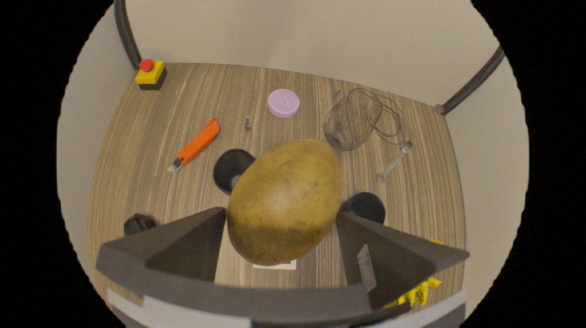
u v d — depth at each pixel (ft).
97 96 1.134
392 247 0.228
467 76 1.588
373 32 1.415
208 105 1.637
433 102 2.125
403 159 1.790
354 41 1.533
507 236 0.954
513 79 0.871
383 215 1.216
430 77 1.762
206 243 0.297
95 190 1.170
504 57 0.914
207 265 0.294
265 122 1.668
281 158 0.402
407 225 1.555
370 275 0.268
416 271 0.172
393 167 1.736
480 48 1.165
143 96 1.559
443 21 1.108
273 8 1.286
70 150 0.842
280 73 1.895
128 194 1.246
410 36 1.368
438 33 1.245
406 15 1.187
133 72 1.634
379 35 1.432
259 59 1.789
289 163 0.389
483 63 1.319
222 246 1.272
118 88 1.440
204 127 1.559
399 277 0.199
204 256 0.282
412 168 1.775
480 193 1.534
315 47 1.637
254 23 1.414
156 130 1.473
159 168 1.373
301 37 1.544
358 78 1.952
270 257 0.377
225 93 1.708
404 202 1.629
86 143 1.079
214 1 1.186
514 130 1.050
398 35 1.390
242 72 1.825
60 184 0.651
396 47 1.514
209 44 1.590
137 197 1.257
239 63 1.832
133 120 1.460
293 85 1.864
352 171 1.646
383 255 0.246
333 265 1.348
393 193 1.641
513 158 1.077
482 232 1.384
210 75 1.756
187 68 1.747
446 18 1.065
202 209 1.336
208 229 0.311
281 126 1.680
